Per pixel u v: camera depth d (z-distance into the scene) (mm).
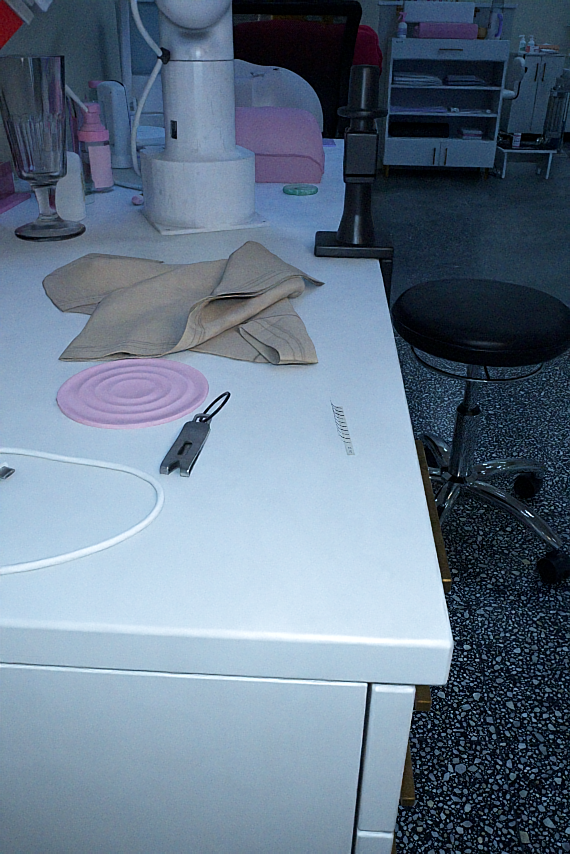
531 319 1256
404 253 3465
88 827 342
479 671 1217
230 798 324
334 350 512
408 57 4817
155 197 806
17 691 296
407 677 279
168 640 276
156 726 302
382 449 393
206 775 317
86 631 276
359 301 604
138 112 776
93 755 314
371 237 721
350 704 289
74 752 314
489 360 1214
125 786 324
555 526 1576
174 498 350
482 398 2118
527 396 2133
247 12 2107
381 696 287
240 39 2203
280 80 1080
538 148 5211
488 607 1353
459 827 975
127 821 338
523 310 1289
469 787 1028
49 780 325
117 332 529
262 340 513
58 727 306
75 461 375
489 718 1133
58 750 314
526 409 2060
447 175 5337
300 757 307
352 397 448
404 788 518
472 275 3172
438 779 1039
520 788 1027
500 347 1201
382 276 722
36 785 328
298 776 314
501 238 3743
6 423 414
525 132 7049
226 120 778
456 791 1023
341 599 290
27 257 708
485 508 1633
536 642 1276
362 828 333
